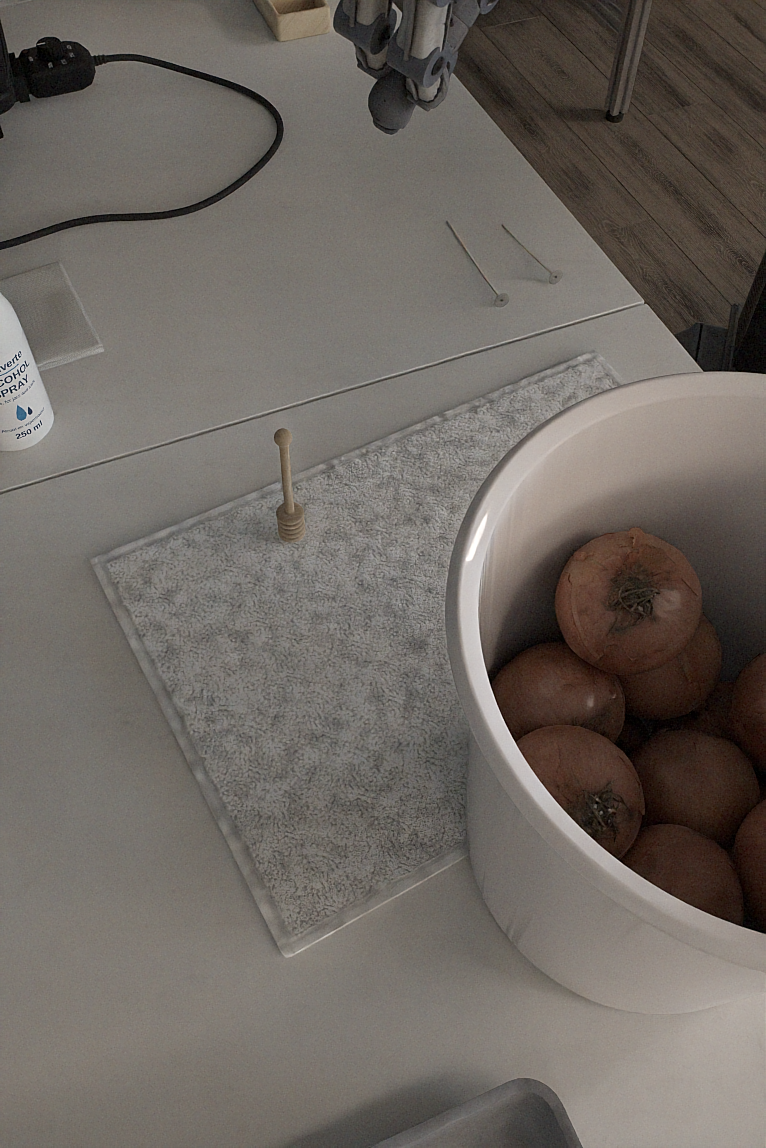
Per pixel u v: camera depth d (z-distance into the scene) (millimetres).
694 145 2314
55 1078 548
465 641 396
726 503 537
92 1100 542
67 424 818
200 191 994
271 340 875
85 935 591
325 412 828
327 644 699
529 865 447
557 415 461
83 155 1027
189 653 695
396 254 942
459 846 620
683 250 2100
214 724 664
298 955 586
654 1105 543
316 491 776
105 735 664
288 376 851
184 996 573
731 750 530
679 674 549
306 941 587
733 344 1538
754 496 528
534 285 919
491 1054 557
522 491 454
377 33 344
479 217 974
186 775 649
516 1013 569
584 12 2652
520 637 580
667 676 549
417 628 707
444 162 1025
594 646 507
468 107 1081
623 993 517
